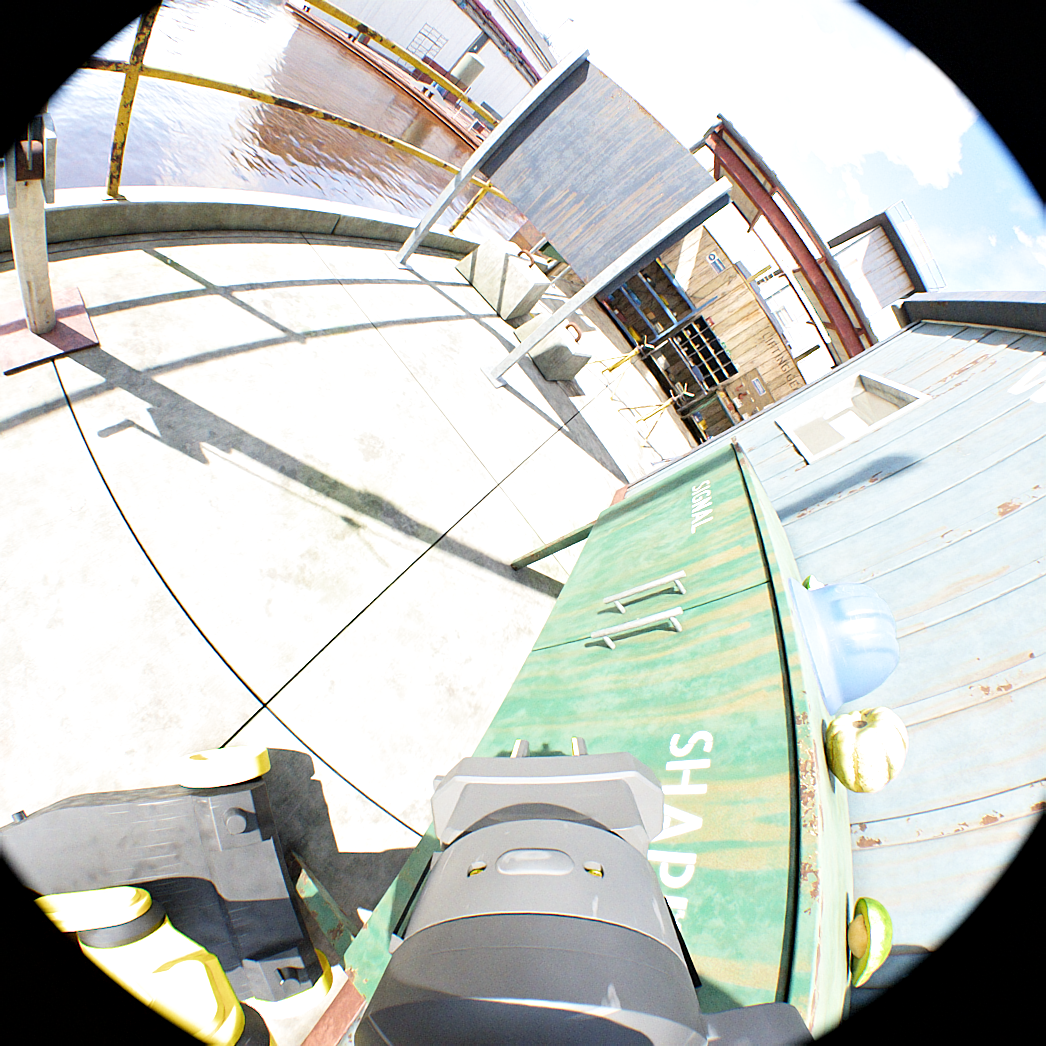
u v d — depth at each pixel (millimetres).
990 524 446
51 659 420
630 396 4414
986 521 456
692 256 5492
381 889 656
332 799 719
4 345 449
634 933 53
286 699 772
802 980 88
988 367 673
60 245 600
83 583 528
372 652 996
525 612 1506
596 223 1539
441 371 1837
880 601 379
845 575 724
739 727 315
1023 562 339
